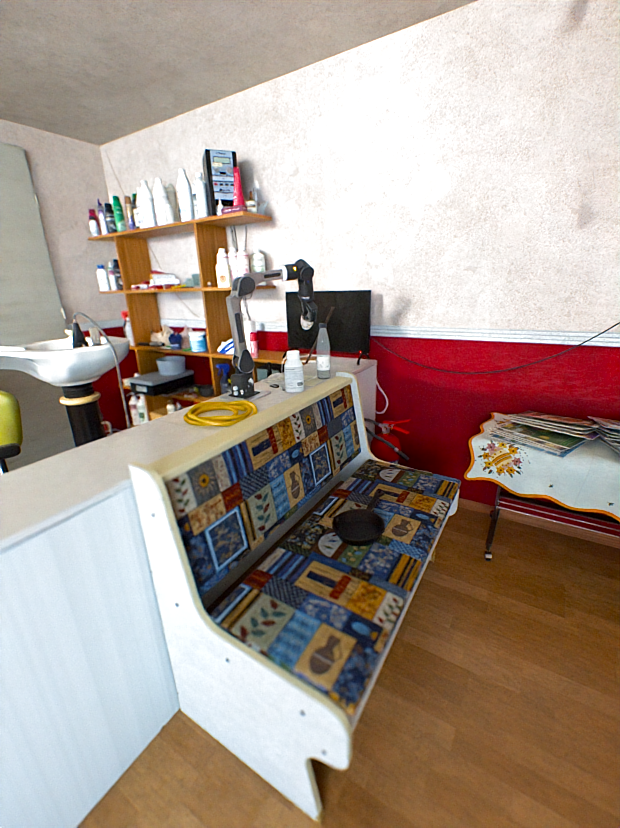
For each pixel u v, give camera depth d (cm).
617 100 132.6
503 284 167.5
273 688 81.1
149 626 98.8
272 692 81.8
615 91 132.2
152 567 94.6
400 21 154.3
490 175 158.3
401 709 111.4
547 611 142.0
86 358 187.2
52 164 253.7
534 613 141.4
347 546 112.9
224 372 248.5
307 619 89.3
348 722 73.0
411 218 179.4
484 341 178.6
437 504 132.9
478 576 159.7
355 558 107.9
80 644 83.0
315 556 109.3
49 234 258.3
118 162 271.4
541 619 138.8
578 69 135.4
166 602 96.4
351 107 178.9
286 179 207.1
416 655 127.2
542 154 147.5
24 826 78.4
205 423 116.7
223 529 99.8
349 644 82.9
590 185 142.9
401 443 218.0
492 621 138.7
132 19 147.6
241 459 106.0
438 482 147.3
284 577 102.1
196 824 89.2
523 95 145.3
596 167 140.5
